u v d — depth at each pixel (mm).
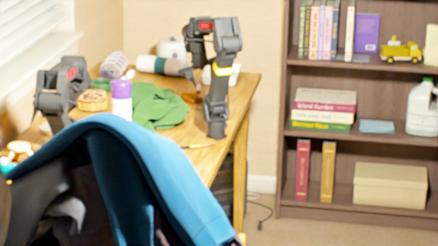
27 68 3711
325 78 4899
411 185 4730
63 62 3071
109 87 4071
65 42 4074
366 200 4793
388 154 4962
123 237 2175
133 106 3789
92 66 4536
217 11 4915
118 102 3379
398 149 4946
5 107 3488
